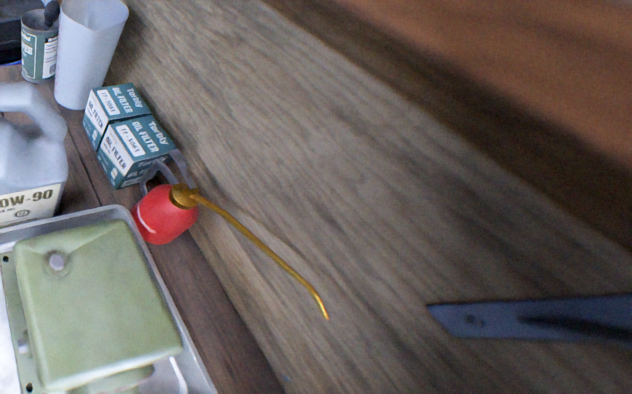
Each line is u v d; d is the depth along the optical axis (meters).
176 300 0.395
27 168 0.320
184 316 0.383
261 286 0.347
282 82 0.277
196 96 0.390
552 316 0.158
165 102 0.458
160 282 0.366
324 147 0.253
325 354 0.287
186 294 0.399
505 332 0.175
